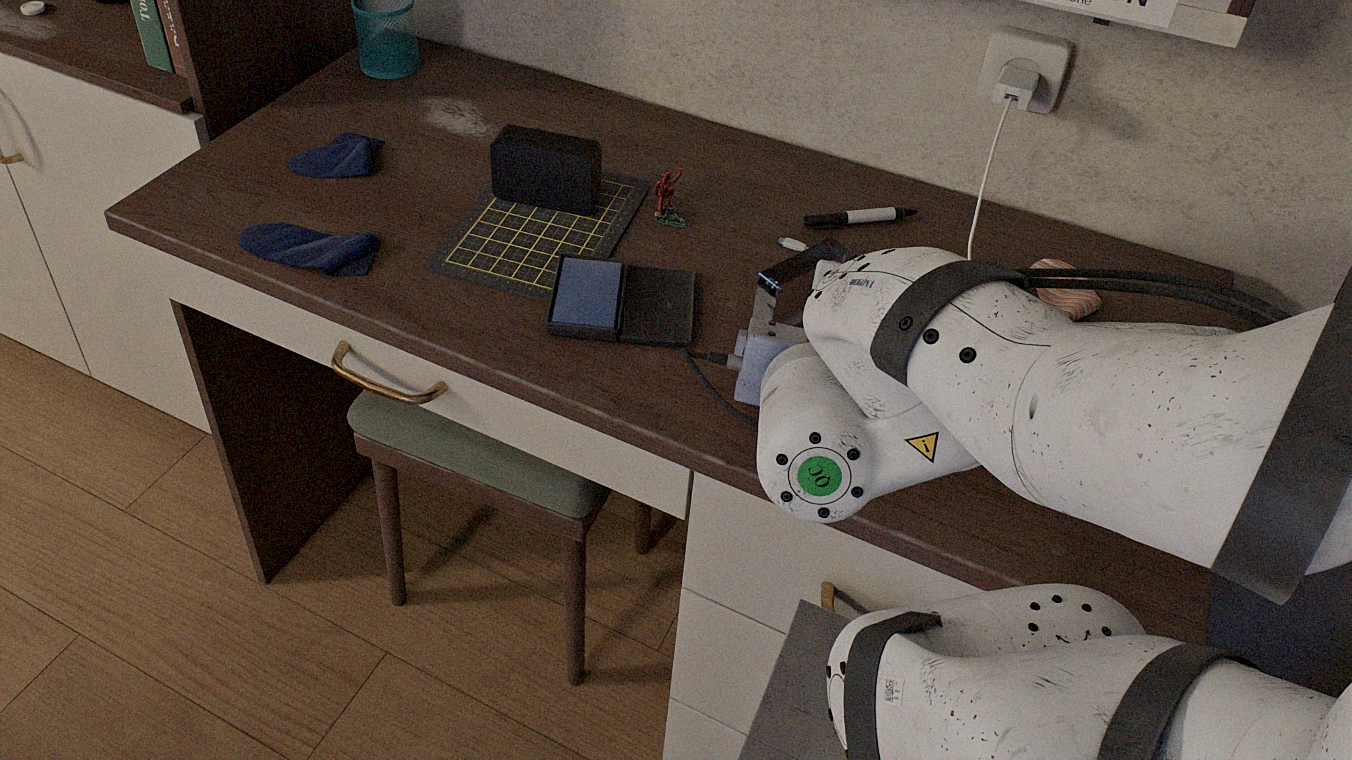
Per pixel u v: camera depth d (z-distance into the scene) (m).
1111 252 1.177
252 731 1.482
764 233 1.184
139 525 1.746
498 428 1.092
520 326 1.051
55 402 1.952
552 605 1.654
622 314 1.053
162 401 1.825
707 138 1.335
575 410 0.978
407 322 1.050
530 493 1.291
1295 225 1.121
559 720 1.509
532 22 1.443
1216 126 1.102
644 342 1.032
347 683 1.542
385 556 1.571
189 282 1.219
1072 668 0.454
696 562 1.061
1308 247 1.127
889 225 1.203
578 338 1.040
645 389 0.989
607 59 1.419
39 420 1.916
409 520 1.771
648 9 1.345
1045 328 0.489
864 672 0.524
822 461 0.617
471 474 1.322
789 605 1.029
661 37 1.359
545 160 1.158
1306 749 0.363
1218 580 1.428
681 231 1.182
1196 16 0.829
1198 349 0.383
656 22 1.350
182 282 1.226
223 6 1.316
